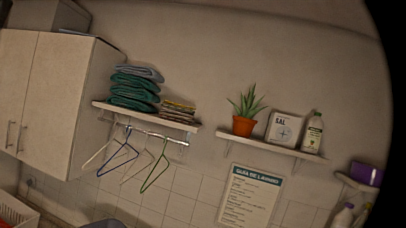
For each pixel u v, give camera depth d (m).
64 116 0.925
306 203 0.914
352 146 0.855
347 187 0.856
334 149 0.881
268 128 0.920
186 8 1.096
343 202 0.833
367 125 0.832
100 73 0.990
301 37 0.928
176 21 1.113
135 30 1.185
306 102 0.923
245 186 0.996
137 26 1.181
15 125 1.026
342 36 0.868
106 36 1.242
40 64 0.974
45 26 1.000
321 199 0.893
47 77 0.958
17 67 1.026
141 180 1.167
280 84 0.959
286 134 0.869
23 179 1.451
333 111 0.885
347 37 0.860
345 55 0.865
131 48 1.191
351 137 0.857
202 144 1.067
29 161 0.994
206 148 1.061
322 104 0.900
